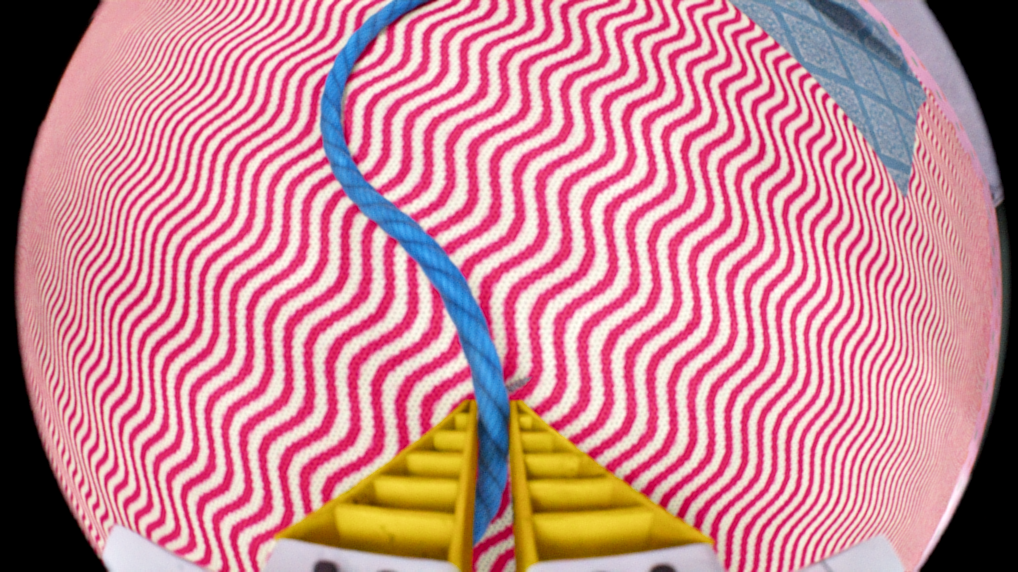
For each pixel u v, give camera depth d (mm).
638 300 182
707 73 211
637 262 185
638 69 206
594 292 181
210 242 169
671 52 211
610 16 212
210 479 148
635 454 170
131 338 155
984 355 213
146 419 148
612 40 208
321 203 177
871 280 199
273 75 187
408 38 197
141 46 186
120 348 153
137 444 144
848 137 219
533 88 197
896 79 250
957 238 226
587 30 208
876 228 207
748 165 202
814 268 195
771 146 206
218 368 159
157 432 148
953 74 225
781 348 185
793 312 189
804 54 228
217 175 175
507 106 194
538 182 188
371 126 186
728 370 180
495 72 197
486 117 192
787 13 237
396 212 154
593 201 188
